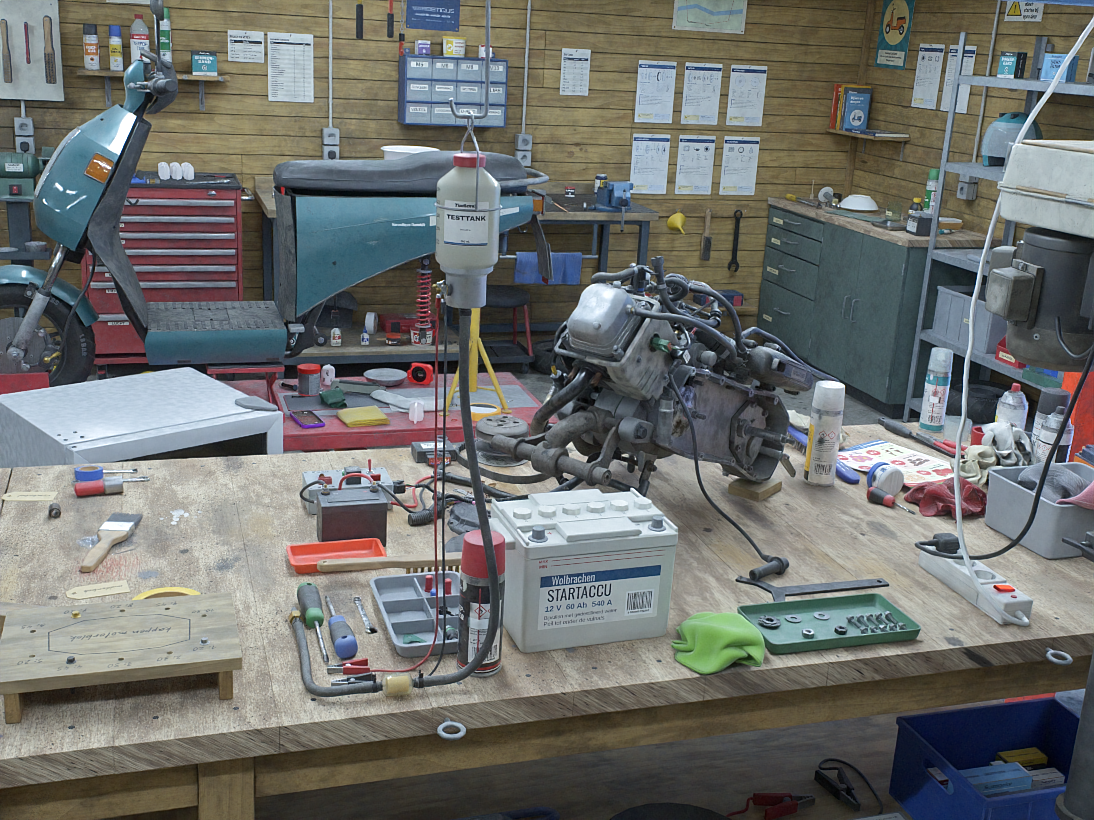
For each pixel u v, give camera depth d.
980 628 1.965
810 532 2.308
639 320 2.062
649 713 1.808
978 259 5.412
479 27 6.227
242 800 1.633
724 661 1.774
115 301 5.612
